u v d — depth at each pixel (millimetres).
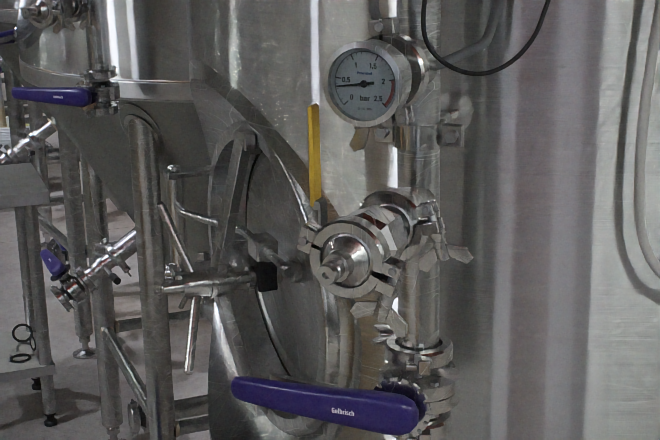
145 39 2412
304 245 926
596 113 1107
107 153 2664
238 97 1325
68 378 3954
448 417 1114
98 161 2737
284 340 1615
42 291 3494
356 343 1284
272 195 1595
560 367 1183
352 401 1062
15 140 4544
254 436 1574
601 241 1141
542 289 1164
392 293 910
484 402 1215
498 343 1192
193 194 2642
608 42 1088
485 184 1151
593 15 1083
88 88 2306
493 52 1113
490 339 1194
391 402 1048
